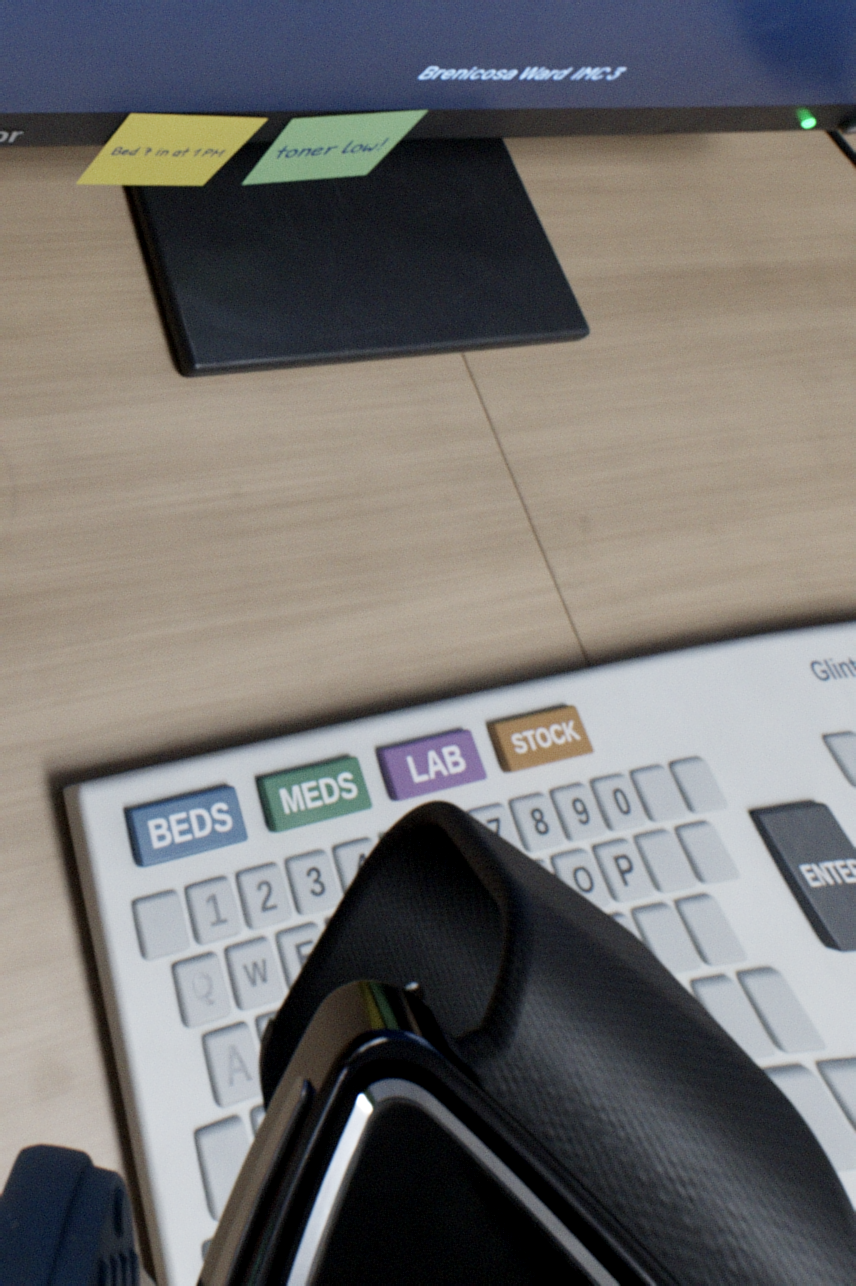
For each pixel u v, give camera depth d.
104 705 0.394
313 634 0.429
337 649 0.429
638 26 0.411
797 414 0.559
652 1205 0.093
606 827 0.409
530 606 0.463
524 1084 0.095
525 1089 0.095
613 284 0.566
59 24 0.337
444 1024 0.134
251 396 0.473
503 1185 0.090
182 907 0.354
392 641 0.437
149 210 0.490
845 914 0.417
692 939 0.400
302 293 0.492
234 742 0.401
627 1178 0.094
